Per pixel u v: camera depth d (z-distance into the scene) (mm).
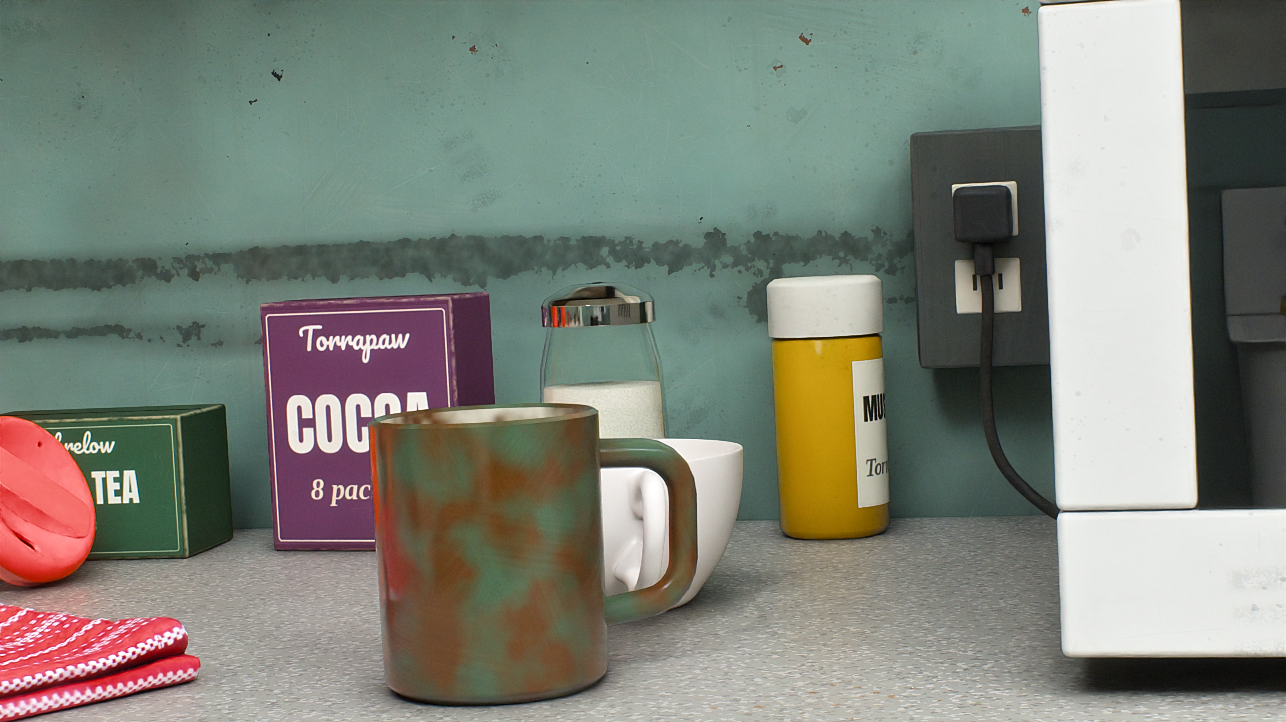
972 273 1144
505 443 768
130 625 854
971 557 1056
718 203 1224
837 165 1207
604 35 1233
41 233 1320
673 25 1223
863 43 1200
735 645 866
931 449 1206
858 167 1205
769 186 1217
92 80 1306
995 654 824
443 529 771
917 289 1152
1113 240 726
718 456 934
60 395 1325
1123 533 732
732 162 1221
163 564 1165
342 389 1172
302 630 947
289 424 1184
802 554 1091
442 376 1153
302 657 886
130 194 1305
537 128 1245
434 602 775
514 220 1252
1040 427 1191
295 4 1274
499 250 1255
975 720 720
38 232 1321
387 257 1271
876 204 1204
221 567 1144
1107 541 733
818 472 1130
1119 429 730
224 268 1295
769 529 1184
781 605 951
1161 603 730
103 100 1305
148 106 1299
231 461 1302
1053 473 1191
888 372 1208
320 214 1279
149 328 1308
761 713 745
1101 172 725
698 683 799
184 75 1292
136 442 1182
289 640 925
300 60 1275
